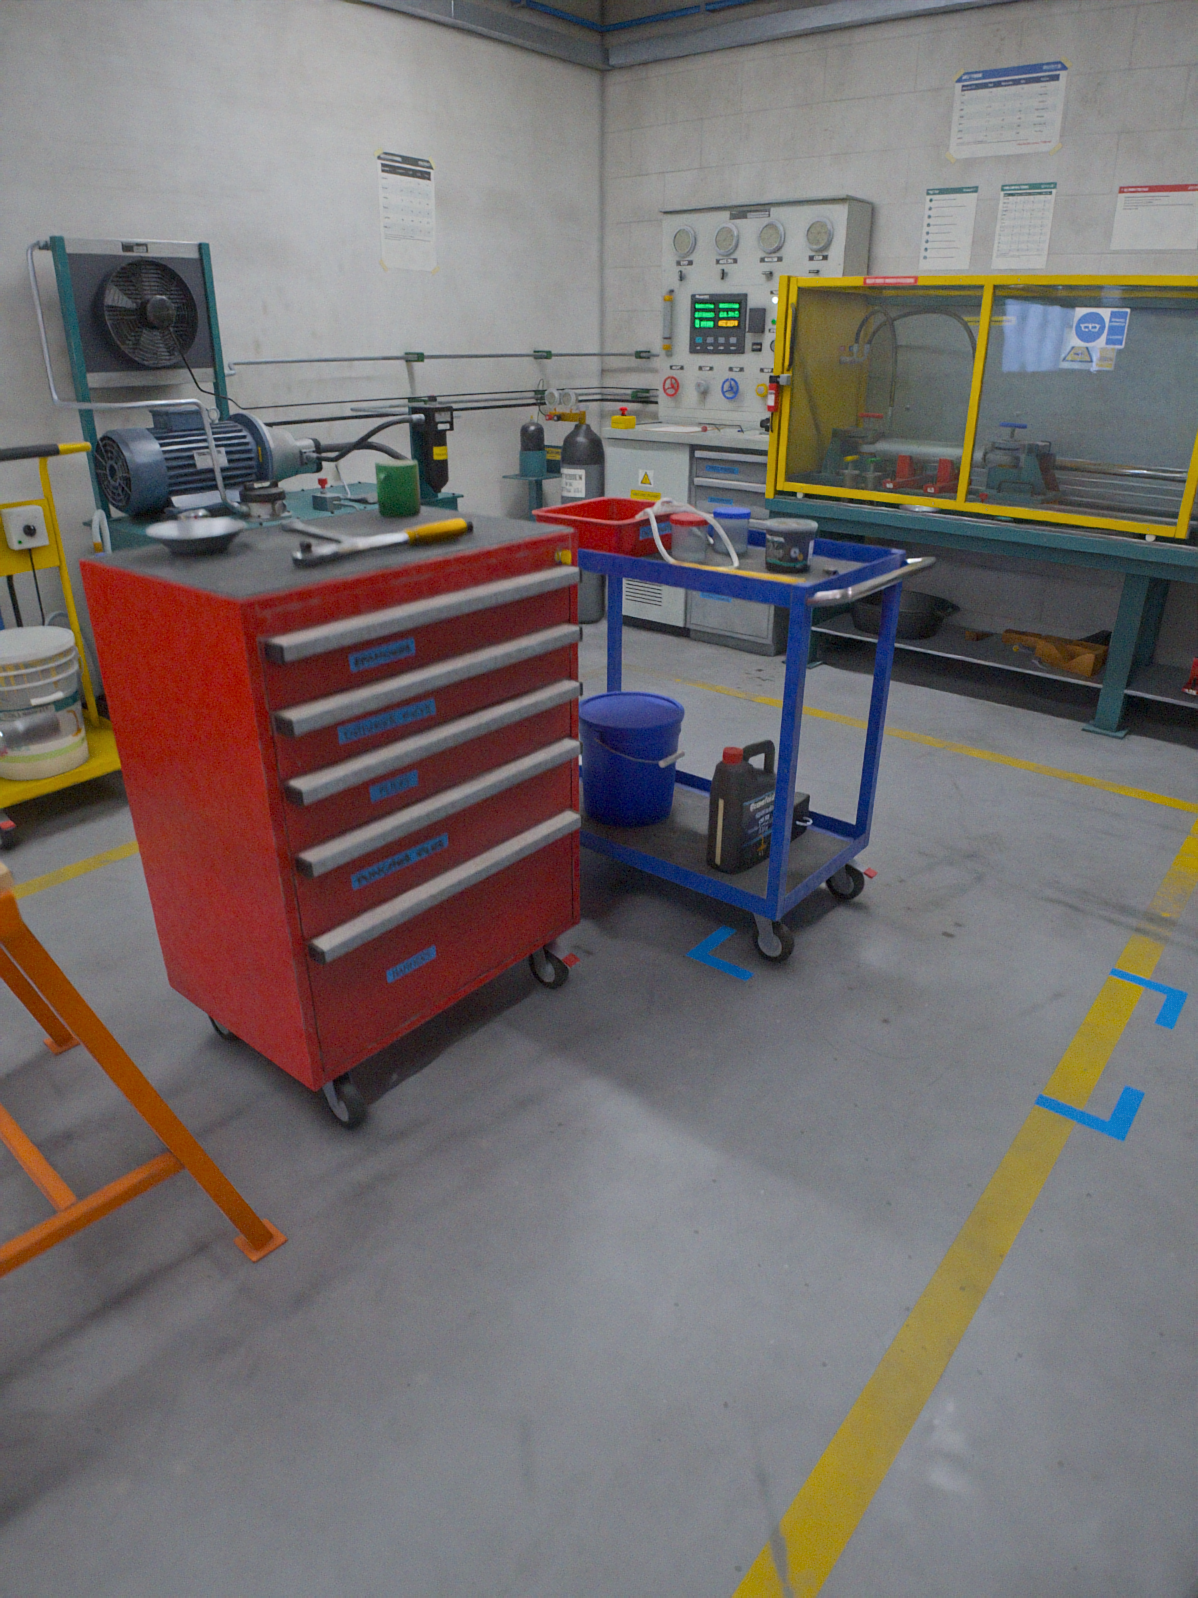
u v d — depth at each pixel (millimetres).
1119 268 3495
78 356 2970
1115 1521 1125
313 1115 1761
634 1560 1098
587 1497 1164
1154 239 3392
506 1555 1102
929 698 3829
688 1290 1436
